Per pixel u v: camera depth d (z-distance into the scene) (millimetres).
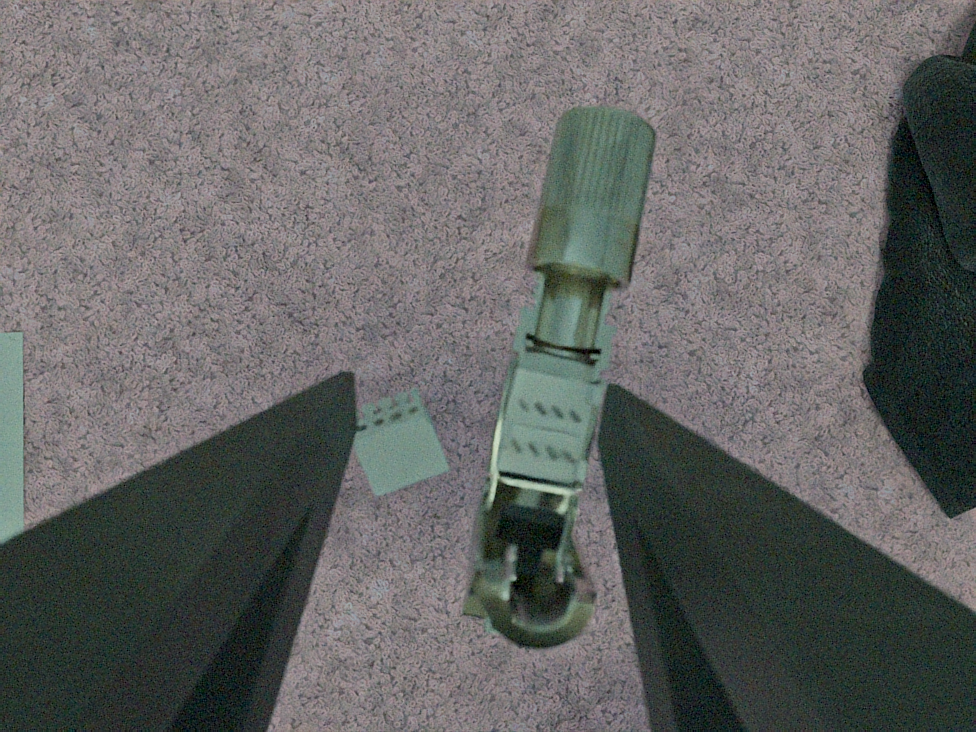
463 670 262
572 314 120
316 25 276
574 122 113
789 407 271
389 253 271
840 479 269
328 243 271
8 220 268
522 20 277
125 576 60
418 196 272
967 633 59
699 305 272
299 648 261
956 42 281
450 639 263
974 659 56
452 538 265
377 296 270
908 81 264
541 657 263
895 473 270
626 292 272
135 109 272
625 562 97
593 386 111
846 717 51
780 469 269
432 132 274
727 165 276
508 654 263
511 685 262
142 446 265
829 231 275
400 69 275
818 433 270
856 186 276
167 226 270
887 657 56
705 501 76
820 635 58
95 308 267
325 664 261
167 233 269
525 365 120
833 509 269
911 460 264
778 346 272
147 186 270
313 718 260
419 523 265
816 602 62
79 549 63
